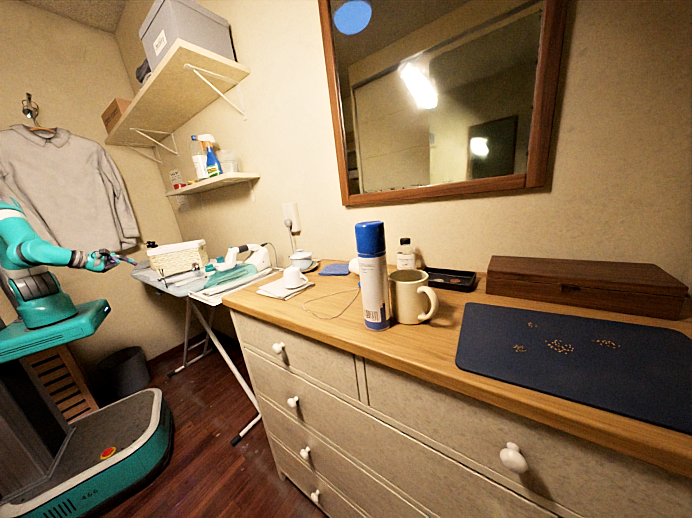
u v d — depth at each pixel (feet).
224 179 3.341
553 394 0.887
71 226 4.366
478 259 2.153
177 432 4.099
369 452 1.702
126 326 5.573
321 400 1.882
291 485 3.117
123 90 5.257
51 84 4.433
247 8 2.812
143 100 3.428
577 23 1.420
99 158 4.628
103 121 4.712
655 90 1.332
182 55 2.577
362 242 1.296
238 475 3.315
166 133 4.846
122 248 5.061
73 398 4.039
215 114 3.824
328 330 1.527
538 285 1.518
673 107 1.314
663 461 0.701
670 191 1.407
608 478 0.841
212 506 3.004
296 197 3.306
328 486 2.320
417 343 1.289
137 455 3.135
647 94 1.351
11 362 2.862
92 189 4.587
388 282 1.507
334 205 2.949
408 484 1.545
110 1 4.315
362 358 1.432
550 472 0.959
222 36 2.905
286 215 3.407
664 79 1.304
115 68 5.128
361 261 1.347
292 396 2.176
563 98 1.546
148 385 5.362
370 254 1.302
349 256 3.061
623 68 1.372
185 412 4.494
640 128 1.402
